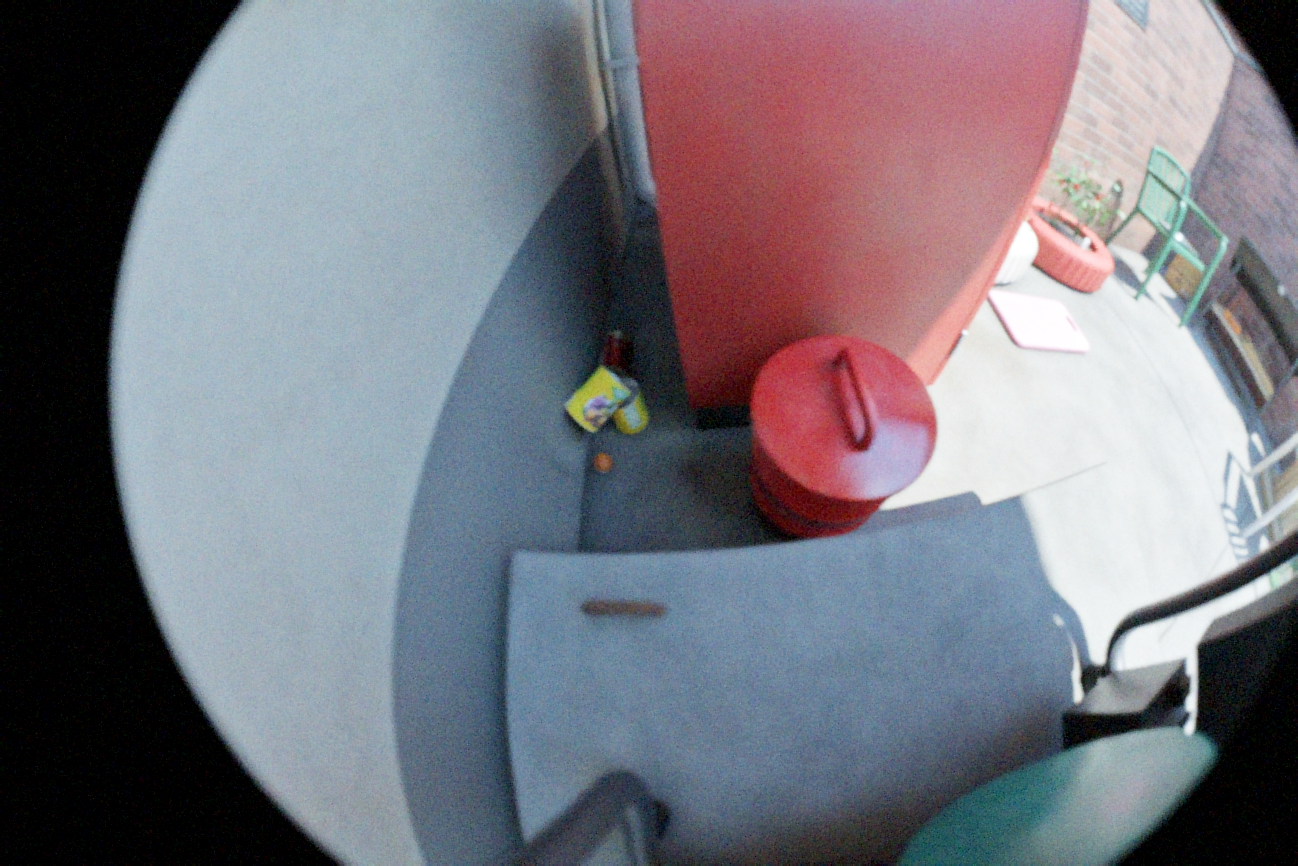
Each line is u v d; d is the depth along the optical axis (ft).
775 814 0.571
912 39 0.715
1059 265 3.532
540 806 0.525
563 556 1.097
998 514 1.128
